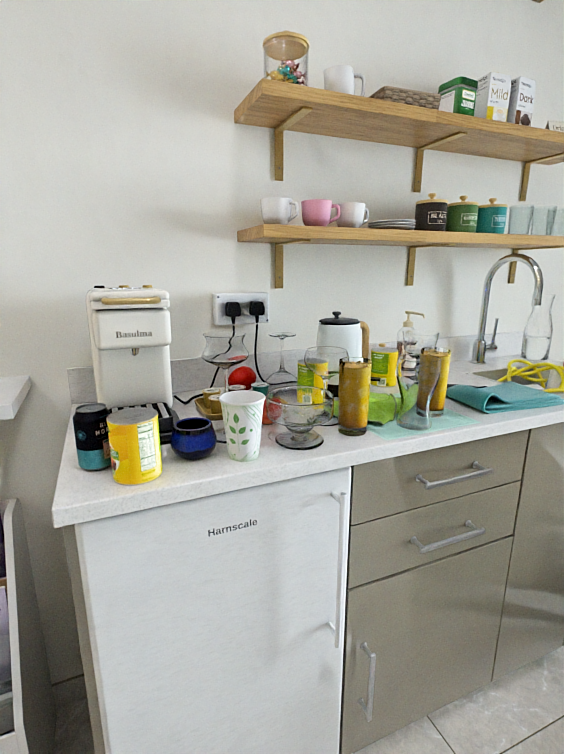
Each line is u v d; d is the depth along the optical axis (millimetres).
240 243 1115
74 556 688
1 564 979
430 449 881
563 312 1687
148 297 697
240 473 685
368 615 922
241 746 854
